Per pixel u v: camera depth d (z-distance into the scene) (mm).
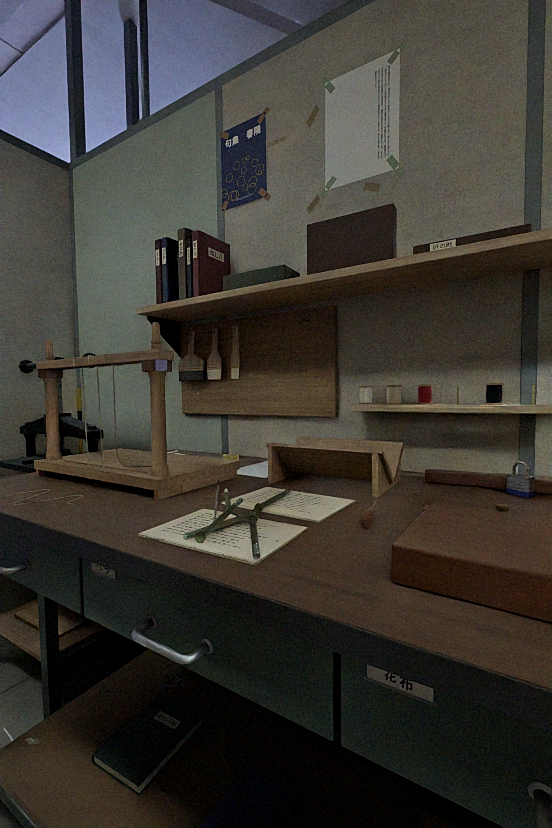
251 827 737
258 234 1274
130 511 712
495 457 945
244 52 2248
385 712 382
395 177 1034
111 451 1186
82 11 2036
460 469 989
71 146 1800
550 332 874
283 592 415
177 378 1507
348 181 1100
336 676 419
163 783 883
